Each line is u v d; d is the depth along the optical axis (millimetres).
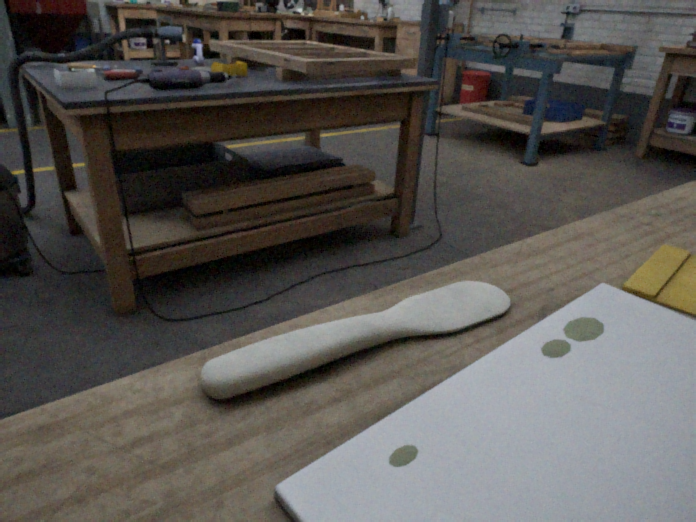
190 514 179
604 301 315
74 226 2403
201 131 1757
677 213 482
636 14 4408
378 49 6302
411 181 2448
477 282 332
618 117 4528
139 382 239
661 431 218
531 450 205
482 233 2655
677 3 4147
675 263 372
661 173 3846
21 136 2187
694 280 354
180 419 219
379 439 207
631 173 3808
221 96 1687
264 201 2123
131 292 1815
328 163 2602
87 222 2012
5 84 4001
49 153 3584
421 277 344
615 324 292
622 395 237
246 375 229
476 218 2842
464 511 179
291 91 1833
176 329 1770
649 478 195
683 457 205
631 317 299
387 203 2438
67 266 2136
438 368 258
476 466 197
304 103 1954
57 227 2480
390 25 6220
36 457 198
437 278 344
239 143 4069
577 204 3129
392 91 2111
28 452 200
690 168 4015
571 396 235
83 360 1599
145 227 1995
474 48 4028
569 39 4415
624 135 4725
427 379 250
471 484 189
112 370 1563
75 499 183
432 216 2838
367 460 197
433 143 4366
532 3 5151
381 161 3789
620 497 187
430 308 299
